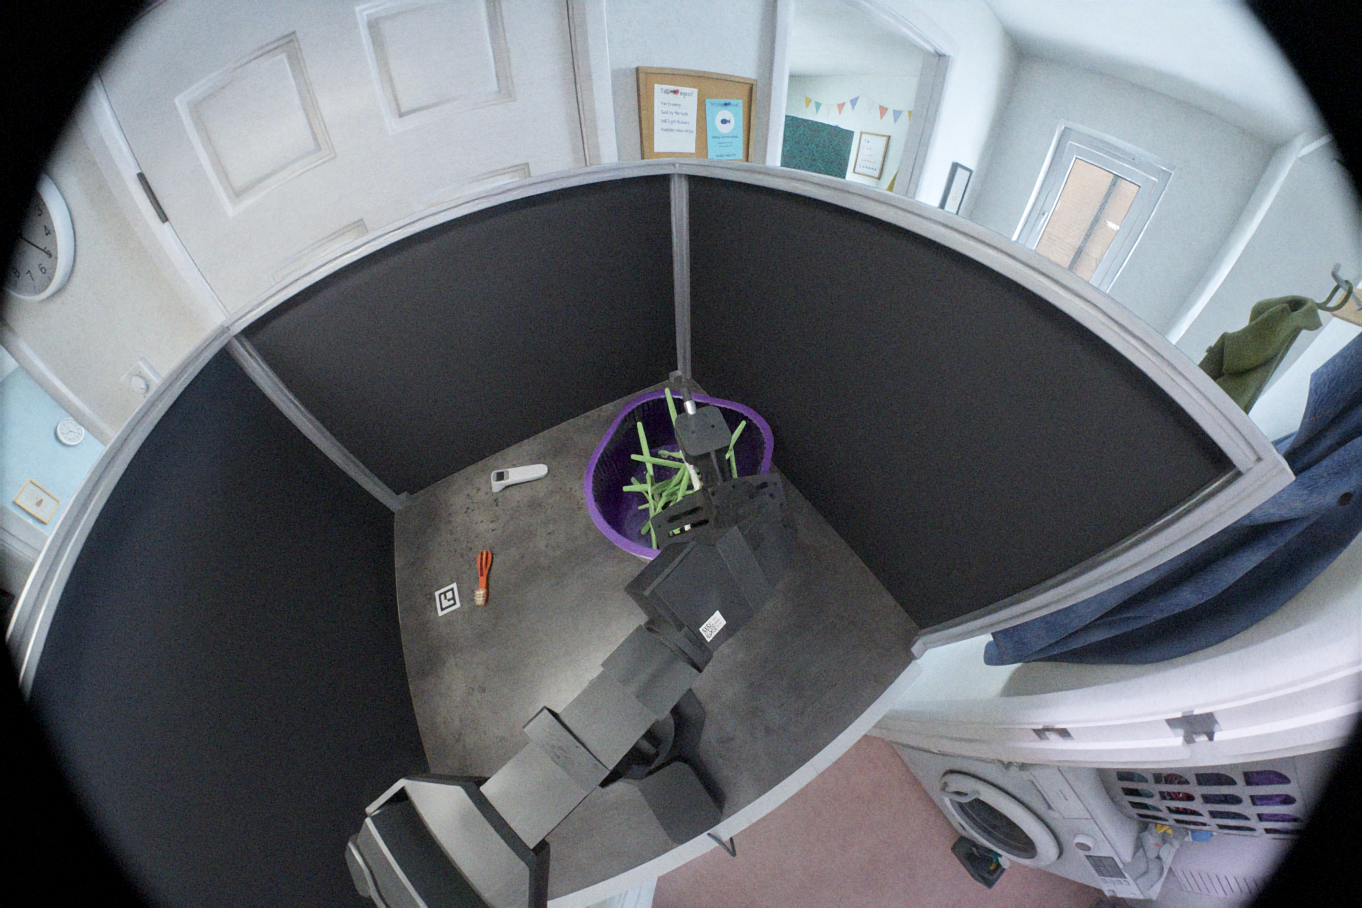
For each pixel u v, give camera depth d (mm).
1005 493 294
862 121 1968
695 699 447
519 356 642
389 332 439
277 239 258
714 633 173
